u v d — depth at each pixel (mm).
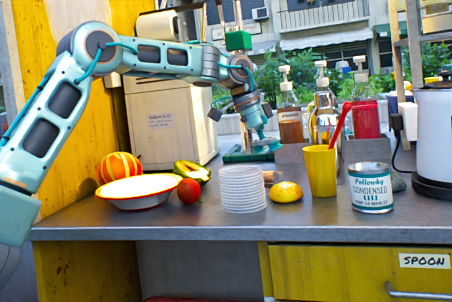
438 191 824
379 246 740
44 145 645
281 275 796
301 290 786
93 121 1278
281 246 791
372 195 785
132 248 1417
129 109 1405
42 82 706
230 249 1336
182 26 1410
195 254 1375
